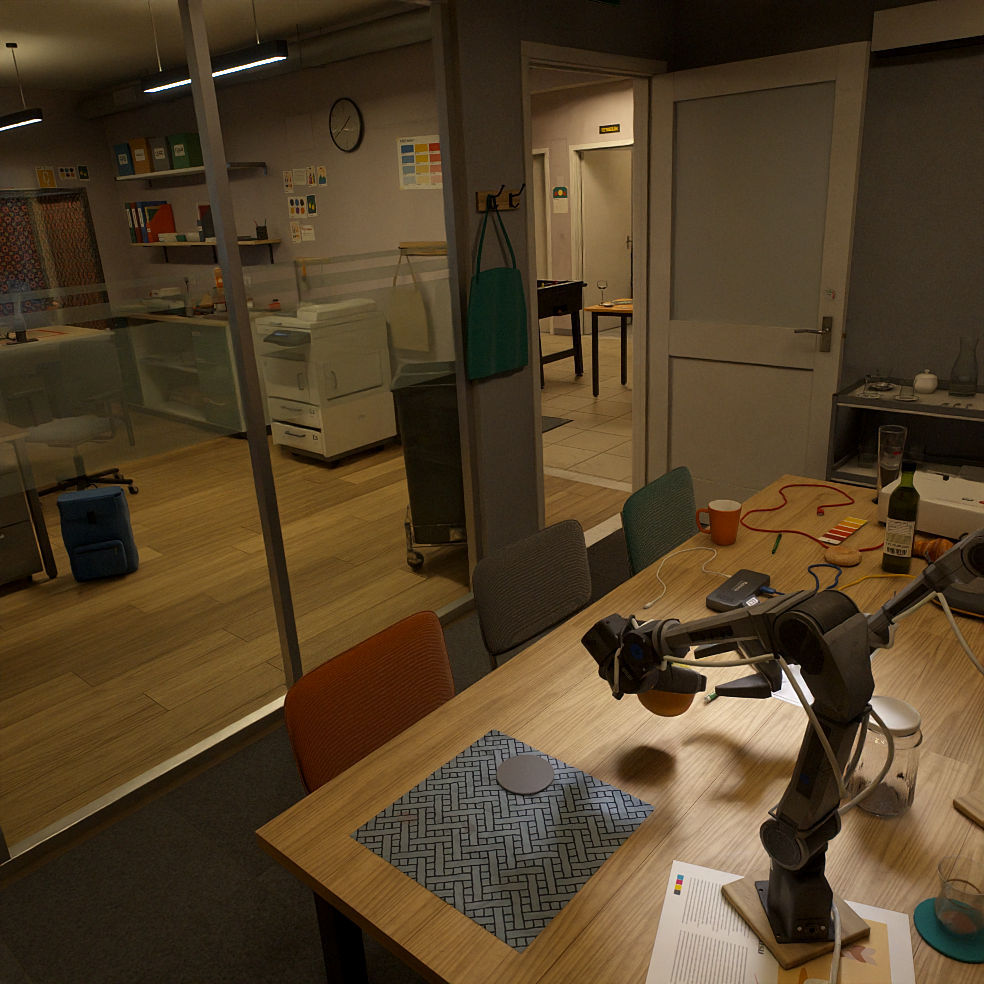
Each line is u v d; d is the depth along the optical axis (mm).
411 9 4745
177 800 2445
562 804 1279
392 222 5339
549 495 4730
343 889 1145
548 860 1172
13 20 4571
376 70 5055
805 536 2185
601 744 1413
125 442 6371
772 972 988
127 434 6602
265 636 3353
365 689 1634
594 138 8941
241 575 3927
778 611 922
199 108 2236
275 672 3089
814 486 2535
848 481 3408
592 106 8848
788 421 3738
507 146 3081
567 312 7305
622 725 1460
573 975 1000
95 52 5580
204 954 1932
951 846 1158
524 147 3136
